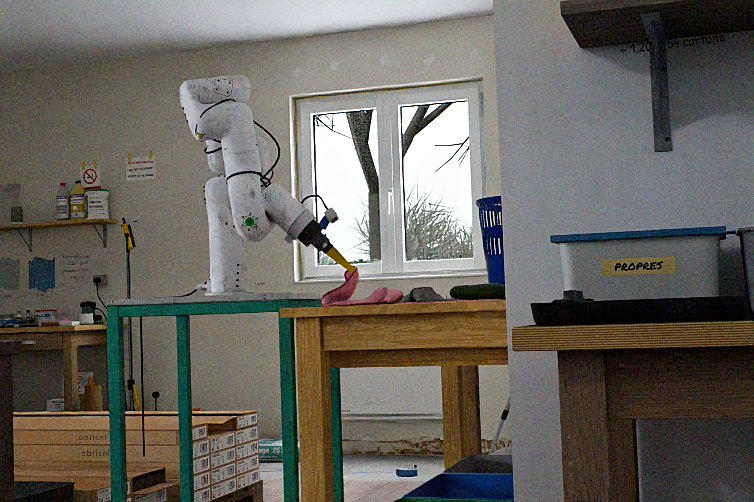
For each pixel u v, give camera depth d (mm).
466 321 2372
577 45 1892
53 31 6279
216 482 4073
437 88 6428
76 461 3948
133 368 6868
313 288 6517
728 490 1783
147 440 3860
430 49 6357
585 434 1372
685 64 1835
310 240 2537
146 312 2630
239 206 2485
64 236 7066
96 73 7047
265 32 6468
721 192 1808
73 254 7040
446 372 3701
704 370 1343
